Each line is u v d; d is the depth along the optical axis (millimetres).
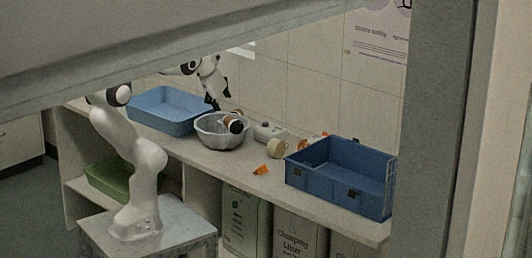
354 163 3177
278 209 3316
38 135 4916
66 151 4136
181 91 3759
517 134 1563
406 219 1591
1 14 565
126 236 2961
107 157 4383
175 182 4216
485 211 1544
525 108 1557
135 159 2869
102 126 2708
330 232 3258
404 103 1507
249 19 892
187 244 2980
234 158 3289
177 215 3147
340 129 3329
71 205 4271
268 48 3474
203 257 3540
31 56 598
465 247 1515
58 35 613
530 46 1482
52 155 5138
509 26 1370
